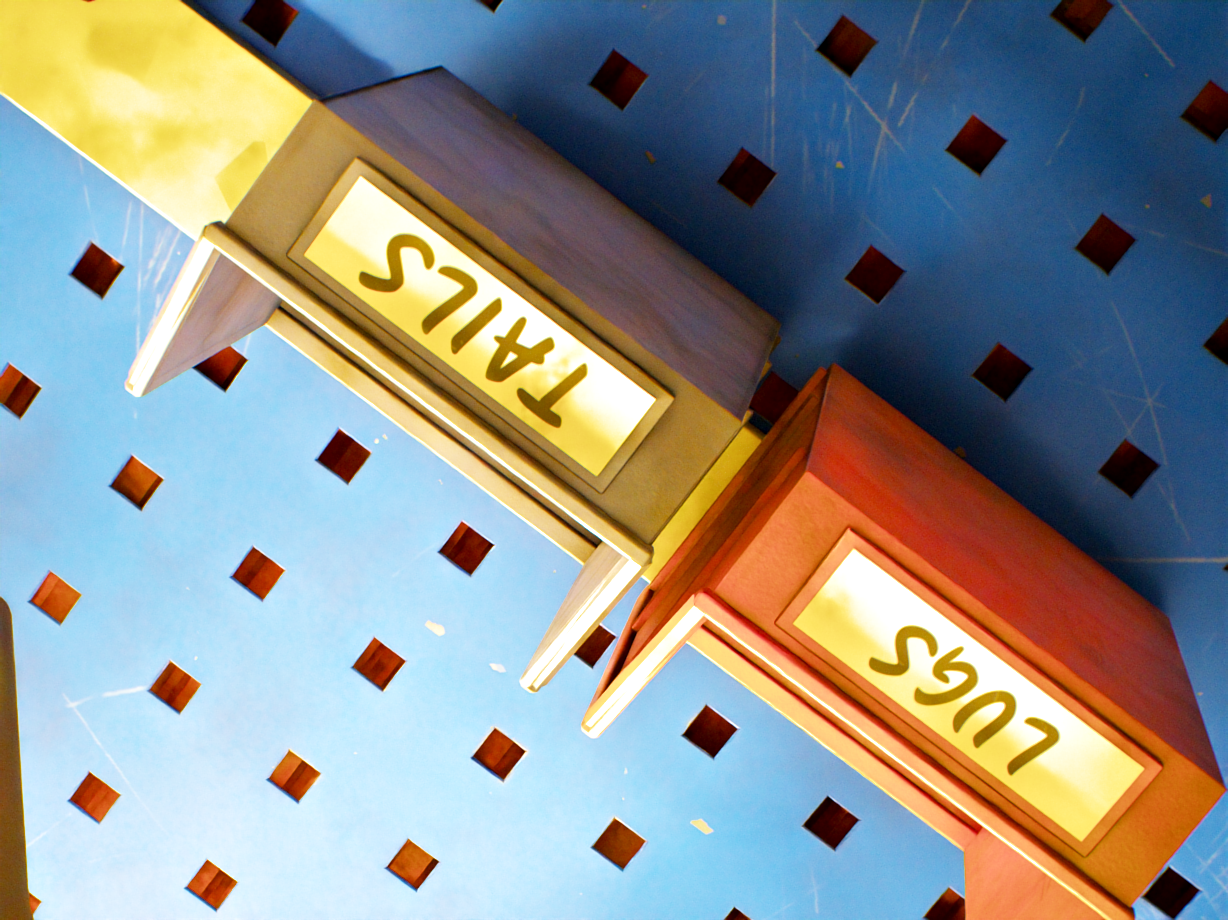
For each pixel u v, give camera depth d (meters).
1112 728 0.592
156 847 0.813
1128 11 0.713
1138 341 0.734
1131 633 0.683
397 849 0.802
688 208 0.743
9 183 0.769
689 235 0.745
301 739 0.798
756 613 0.597
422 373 0.594
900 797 0.761
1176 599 0.750
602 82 0.783
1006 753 0.596
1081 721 0.592
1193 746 0.612
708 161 0.739
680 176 0.741
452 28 0.740
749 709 0.776
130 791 0.810
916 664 0.594
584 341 0.588
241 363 0.819
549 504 0.756
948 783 0.596
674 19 0.731
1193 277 0.728
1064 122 0.723
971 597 0.593
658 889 0.793
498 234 0.592
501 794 0.793
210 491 0.783
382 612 0.784
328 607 0.786
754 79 0.732
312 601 0.787
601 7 0.733
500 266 0.586
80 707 0.805
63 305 0.775
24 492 0.791
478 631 0.782
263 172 0.590
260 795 0.804
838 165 0.734
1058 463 0.746
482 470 0.755
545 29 0.736
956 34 0.721
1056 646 0.606
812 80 0.730
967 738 0.596
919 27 0.722
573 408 0.591
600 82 0.783
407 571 0.780
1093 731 0.592
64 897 0.821
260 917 0.814
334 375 0.755
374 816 0.800
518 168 0.677
